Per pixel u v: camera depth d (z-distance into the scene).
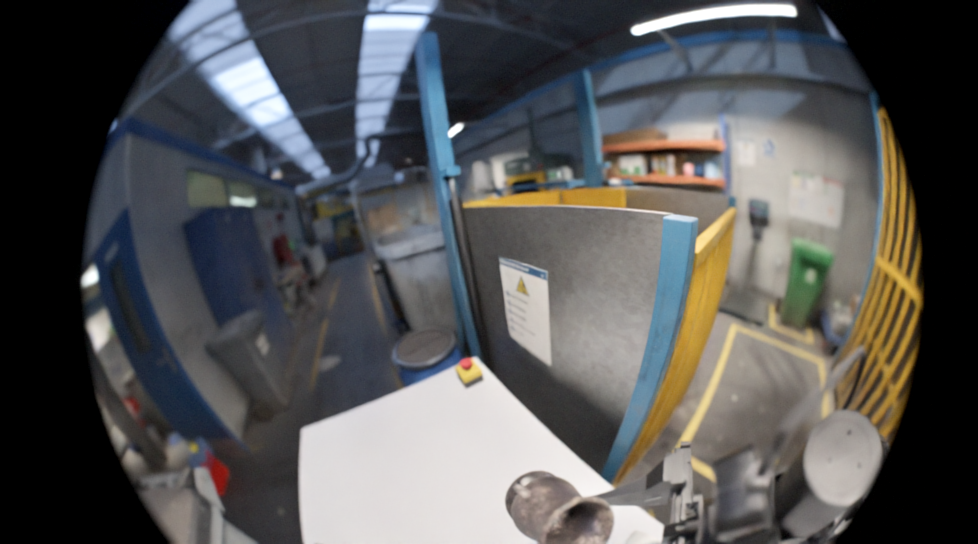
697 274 0.355
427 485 0.415
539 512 0.127
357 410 0.636
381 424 0.588
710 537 0.053
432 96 0.657
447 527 0.319
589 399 0.549
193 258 0.963
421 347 1.203
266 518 0.496
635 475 0.859
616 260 0.372
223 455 0.707
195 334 0.871
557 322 0.571
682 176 2.115
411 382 1.093
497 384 0.717
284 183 4.082
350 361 2.089
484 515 0.346
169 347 0.452
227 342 0.981
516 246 0.615
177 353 0.597
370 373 1.908
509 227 0.613
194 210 0.978
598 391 0.510
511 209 0.578
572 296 0.496
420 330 1.349
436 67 0.620
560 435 0.753
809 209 1.021
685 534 0.072
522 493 0.150
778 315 1.507
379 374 1.891
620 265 0.368
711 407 1.047
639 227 0.315
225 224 1.229
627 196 1.118
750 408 0.890
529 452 0.484
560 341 0.584
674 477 0.114
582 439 0.634
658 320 0.293
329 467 0.426
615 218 0.346
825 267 0.825
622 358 0.421
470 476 0.438
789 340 1.167
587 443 0.616
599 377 0.495
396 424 0.590
